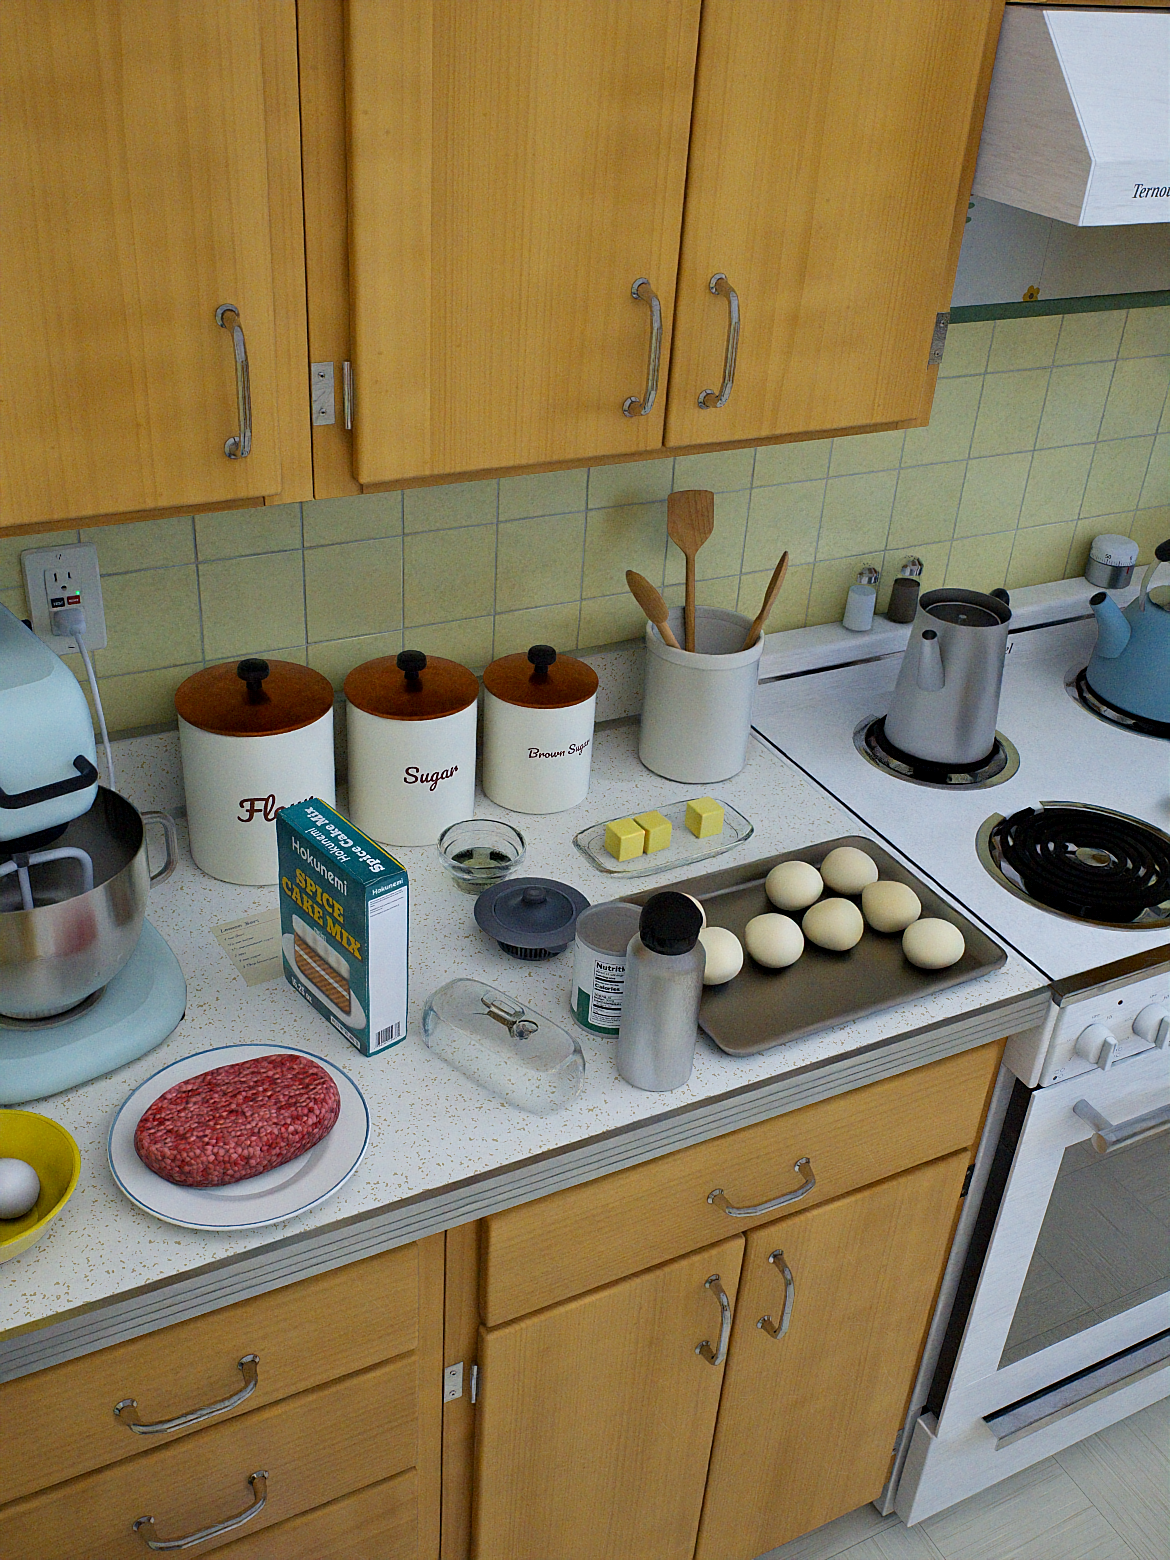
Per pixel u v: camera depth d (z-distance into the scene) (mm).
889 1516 1969
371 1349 1261
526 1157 1225
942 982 1417
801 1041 1367
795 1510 1772
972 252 1774
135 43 958
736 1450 1636
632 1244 1360
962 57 1242
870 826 1801
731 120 1174
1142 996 1515
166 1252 1121
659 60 1123
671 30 1116
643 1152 1277
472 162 1096
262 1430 1247
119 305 1031
